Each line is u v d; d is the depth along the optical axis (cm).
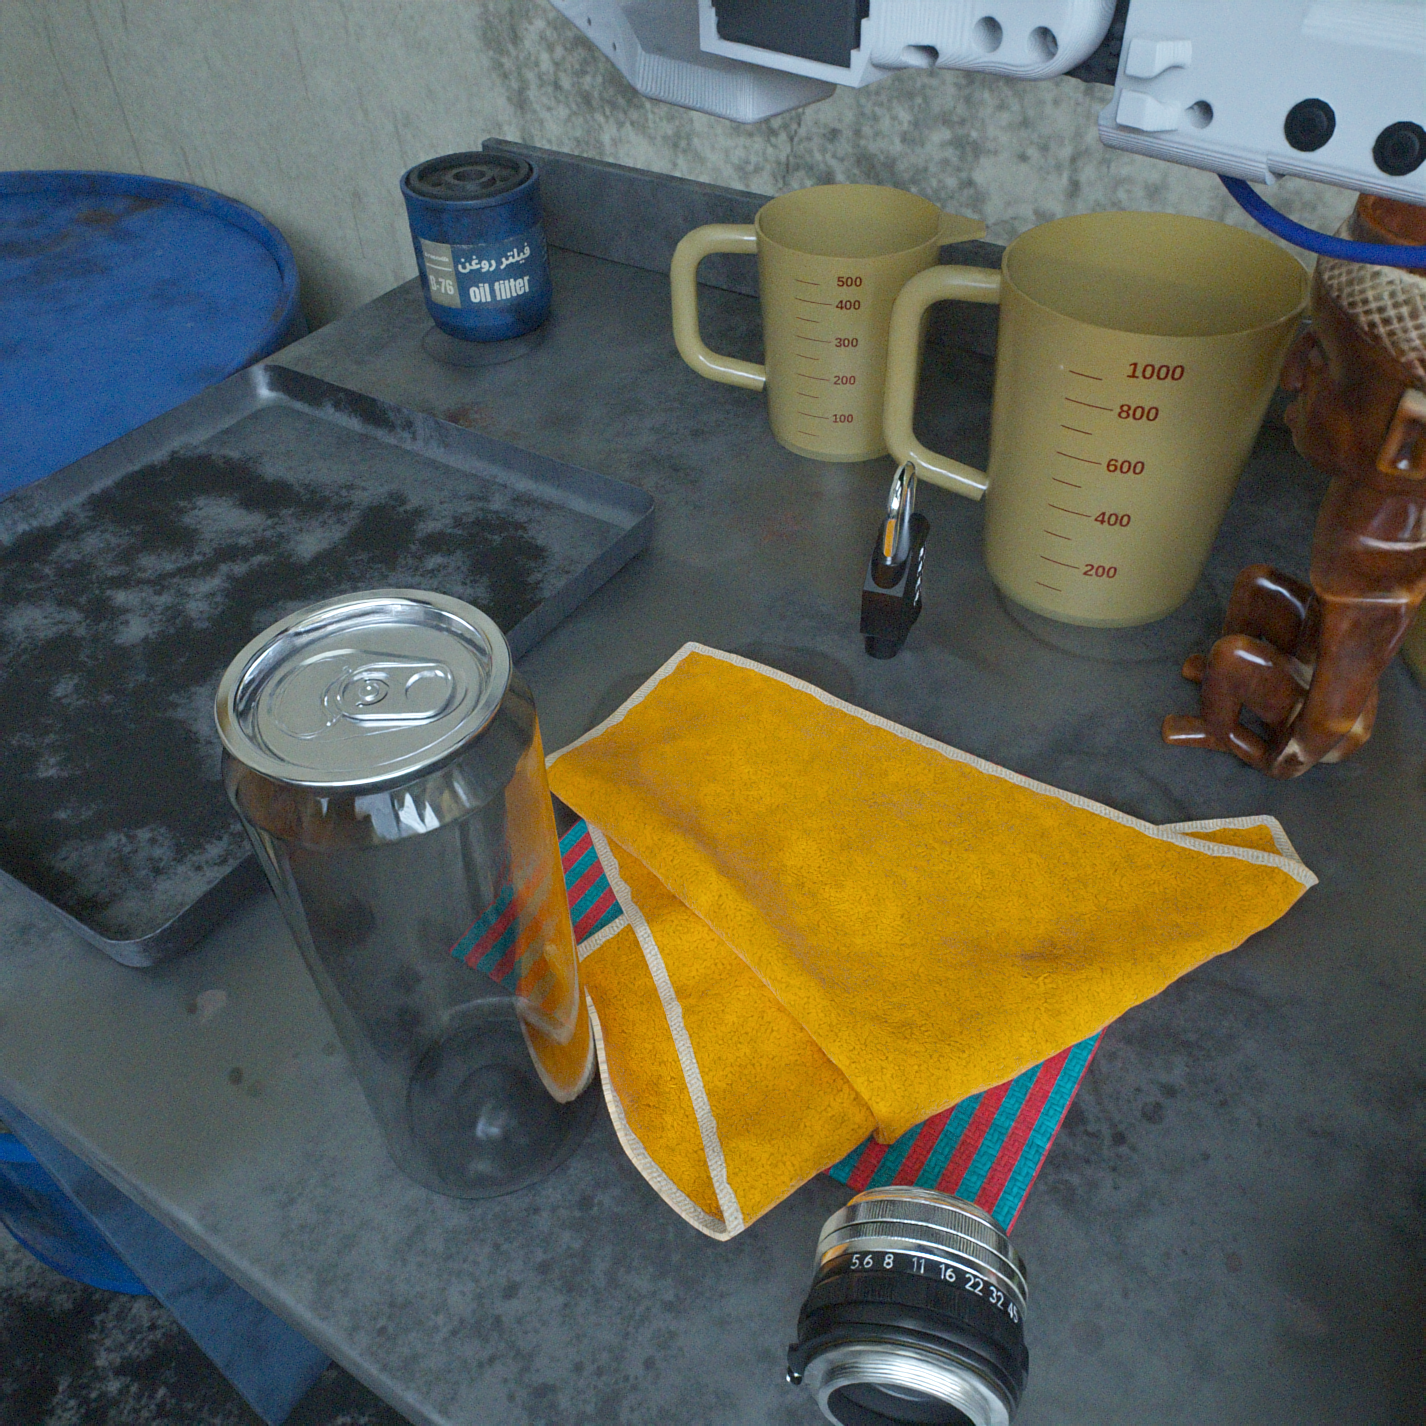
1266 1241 33.3
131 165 108.0
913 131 67.7
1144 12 18.2
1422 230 37.1
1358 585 38.2
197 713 49.4
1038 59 19.7
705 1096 36.1
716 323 73.7
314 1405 113.8
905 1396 29.1
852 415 60.0
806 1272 33.0
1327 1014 38.3
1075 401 45.1
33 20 103.5
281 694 25.4
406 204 68.2
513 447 60.1
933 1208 29.0
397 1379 31.4
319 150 94.0
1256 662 42.7
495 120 83.1
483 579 55.3
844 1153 34.3
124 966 40.9
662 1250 33.6
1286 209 59.8
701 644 52.1
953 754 46.2
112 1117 36.9
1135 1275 32.7
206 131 99.9
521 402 67.5
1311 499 58.6
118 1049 38.6
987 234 68.9
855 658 51.2
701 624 53.1
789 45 21.6
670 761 45.7
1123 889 41.2
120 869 43.6
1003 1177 34.5
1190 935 39.0
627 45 27.0
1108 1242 33.4
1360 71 16.7
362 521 59.0
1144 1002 38.8
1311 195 58.9
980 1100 36.2
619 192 76.8
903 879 41.4
